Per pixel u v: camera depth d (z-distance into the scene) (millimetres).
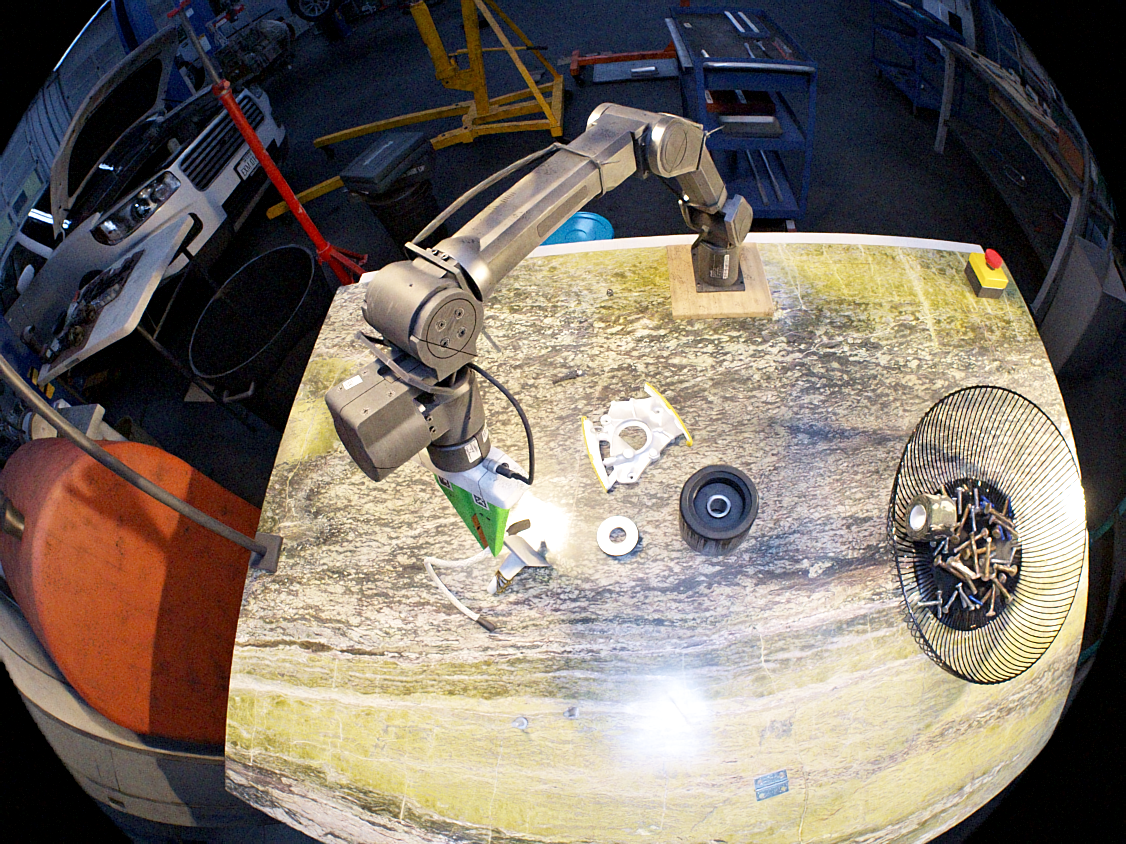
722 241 682
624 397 721
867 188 2032
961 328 638
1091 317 900
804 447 620
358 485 745
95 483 665
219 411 2216
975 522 492
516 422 739
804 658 488
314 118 4158
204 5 3392
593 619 575
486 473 434
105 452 424
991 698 356
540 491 677
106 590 645
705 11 1673
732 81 1394
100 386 2677
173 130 2687
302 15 4445
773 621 521
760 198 1925
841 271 749
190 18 3387
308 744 543
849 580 518
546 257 903
